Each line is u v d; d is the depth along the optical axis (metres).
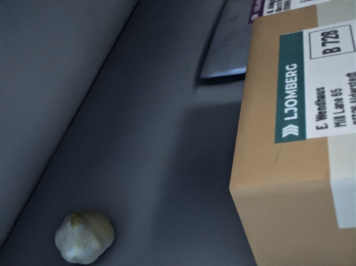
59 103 0.569
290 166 0.247
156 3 0.813
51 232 0.428
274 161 0.254
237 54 0.516
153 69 0.617
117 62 0.674
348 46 0.320
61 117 0.569
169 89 0.561
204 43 0.627
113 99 0.589
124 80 0.621
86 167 0.491
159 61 0.630
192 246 0.359
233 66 0.515
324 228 0.257
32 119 0.514
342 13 0.358
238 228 0.357
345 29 0.338
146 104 0.552
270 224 0.263
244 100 0.310
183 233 0.372
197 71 0.573
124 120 0.540
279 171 0.247
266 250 0.279
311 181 0.236
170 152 0.462
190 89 0.545
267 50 0.352
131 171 0.459
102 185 0.457
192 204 0.395
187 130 0.482
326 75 0.302
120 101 0.579
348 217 0.248
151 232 0.385
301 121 0.273
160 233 0.381
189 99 0.528
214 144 0.448
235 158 0.268
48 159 0.531
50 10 0.580
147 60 0.645
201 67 0.577
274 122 0.281
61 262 0.393
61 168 0.506
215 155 0.435
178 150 0.460
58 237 0.377
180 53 0.628
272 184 0.243
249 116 0.294
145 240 0.380
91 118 0.570
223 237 0.355
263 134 0.276
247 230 0.270
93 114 0.576
